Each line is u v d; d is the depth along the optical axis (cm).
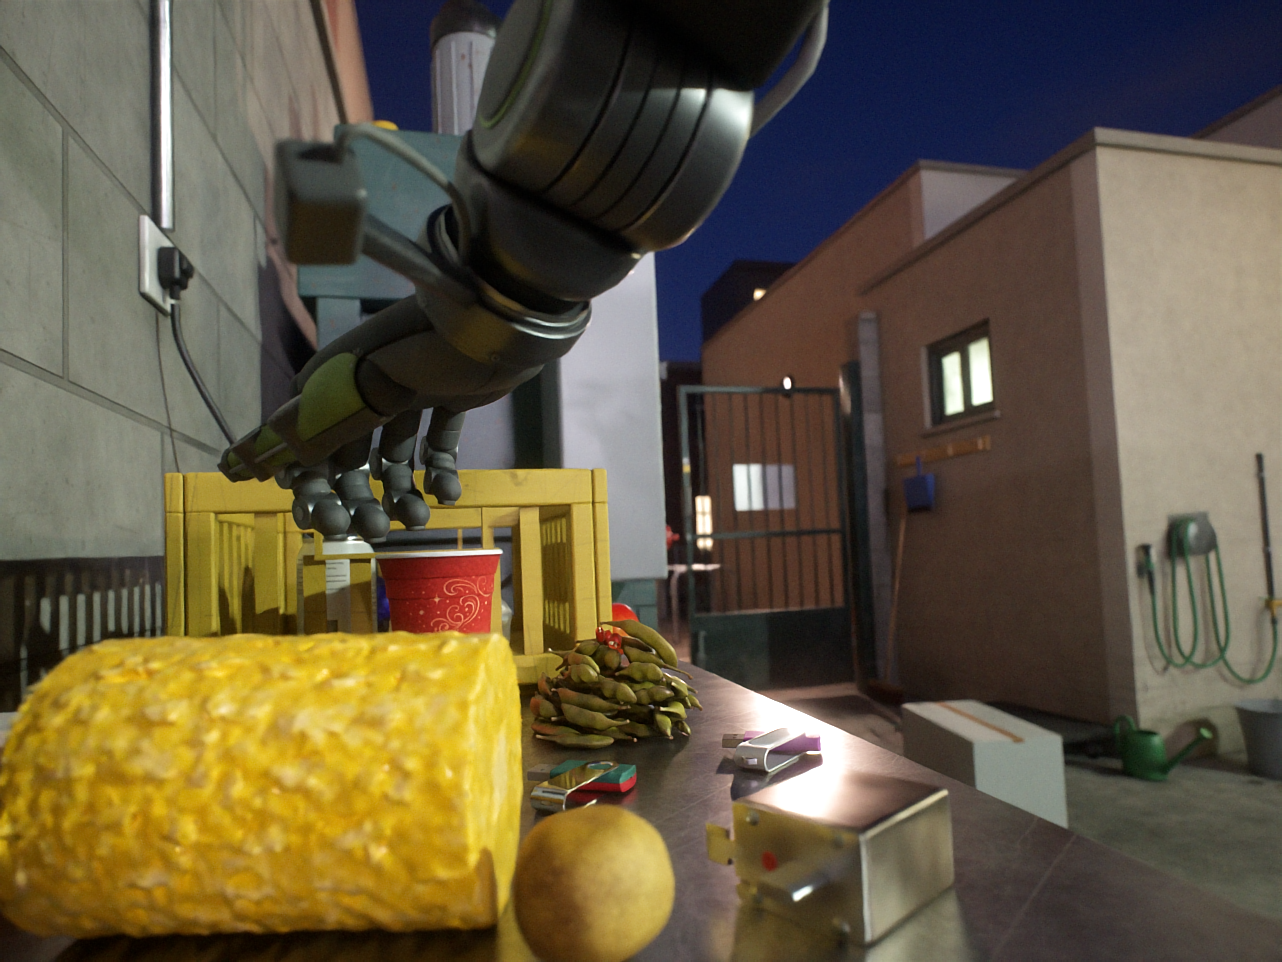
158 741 19.9
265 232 139.8
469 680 20.8
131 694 20.9
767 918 21.7
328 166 17.5
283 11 162.3
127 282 77.9
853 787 23.7
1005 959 19.1
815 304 669.3
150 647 22.9
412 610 46.8
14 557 56.3
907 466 472.8
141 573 79.3
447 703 20.2
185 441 93.8
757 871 22.4
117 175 76.2
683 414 475.2
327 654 22.0
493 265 24.8
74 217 67.0
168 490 50.5
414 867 19.3
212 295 106.5
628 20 20.2
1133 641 319.7
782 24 20.4
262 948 21.2
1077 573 346.9
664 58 20.8
